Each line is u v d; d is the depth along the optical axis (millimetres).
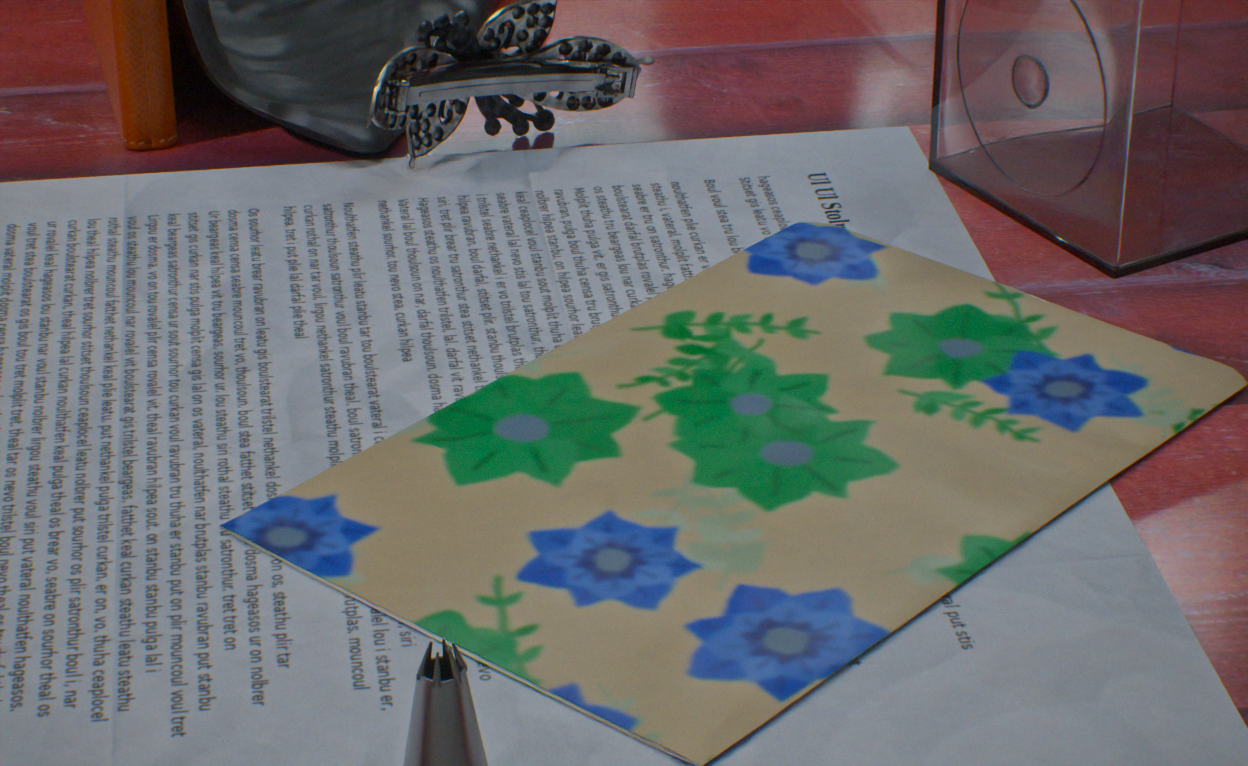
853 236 732
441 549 604
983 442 641
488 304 705
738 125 799
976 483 626
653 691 558
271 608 588
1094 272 718
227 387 669
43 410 661
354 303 706
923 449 639
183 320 699
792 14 870
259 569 601
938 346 681
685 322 692
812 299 703
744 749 544
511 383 666
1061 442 641
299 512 617
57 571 601
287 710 556
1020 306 698
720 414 653
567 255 728
